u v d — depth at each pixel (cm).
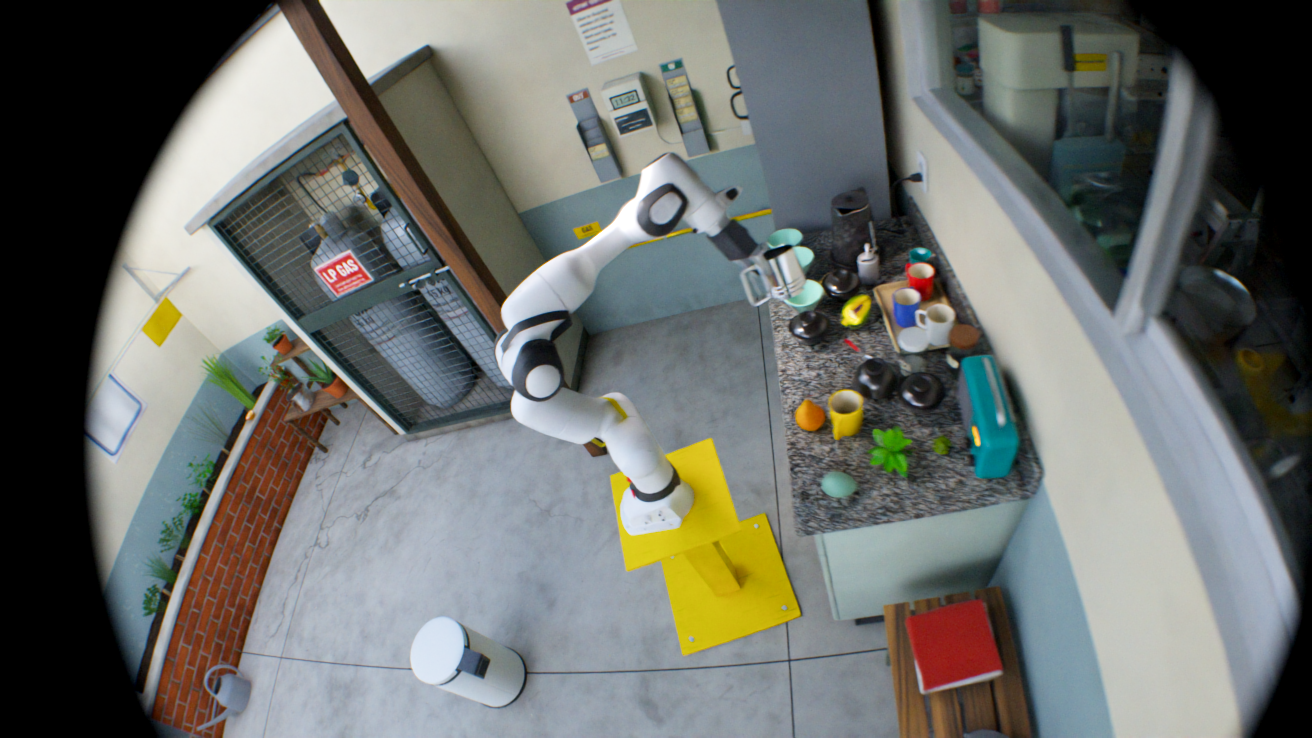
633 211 101.1
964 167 111.1
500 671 191.6
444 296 239.3
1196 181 46.2
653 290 297.0
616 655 203.2
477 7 167.9
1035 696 116.5
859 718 166.0
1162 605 59.0
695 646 195.9
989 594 135.5
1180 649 53.8
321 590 267.7
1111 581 75.3
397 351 267.7
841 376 141.8
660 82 202.1
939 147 124.8
